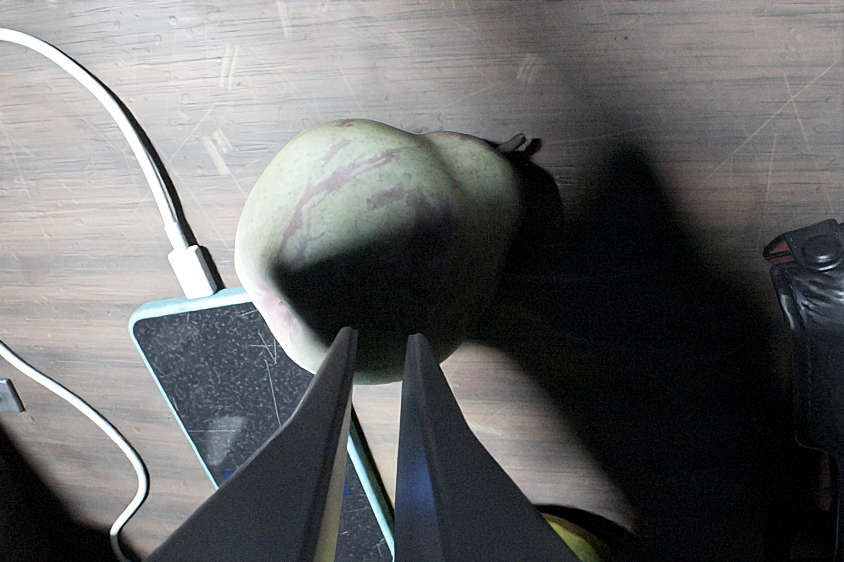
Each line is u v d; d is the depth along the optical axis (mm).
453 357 239
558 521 251
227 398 253
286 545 61
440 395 90
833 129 178
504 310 225
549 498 268
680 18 171
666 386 231
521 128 193
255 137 207
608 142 191
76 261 244
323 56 191
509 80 186
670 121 185
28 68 207
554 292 219
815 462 238
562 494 266
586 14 174
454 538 64
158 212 227
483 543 64
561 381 237
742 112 180
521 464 261
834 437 184
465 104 192
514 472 263
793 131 181
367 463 268
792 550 263
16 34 198
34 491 325
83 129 215
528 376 238
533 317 225
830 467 238
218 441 266
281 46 191
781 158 185
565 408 243
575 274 214
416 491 83
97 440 295
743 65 174
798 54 170
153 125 210
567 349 230
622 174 195
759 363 220
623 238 205
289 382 243
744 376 224
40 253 245
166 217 219
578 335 226
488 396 245
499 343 233
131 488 309
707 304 212
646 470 252
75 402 279
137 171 220
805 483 244
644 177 194
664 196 196
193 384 252
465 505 69
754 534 262
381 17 183
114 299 250
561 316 223
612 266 211
